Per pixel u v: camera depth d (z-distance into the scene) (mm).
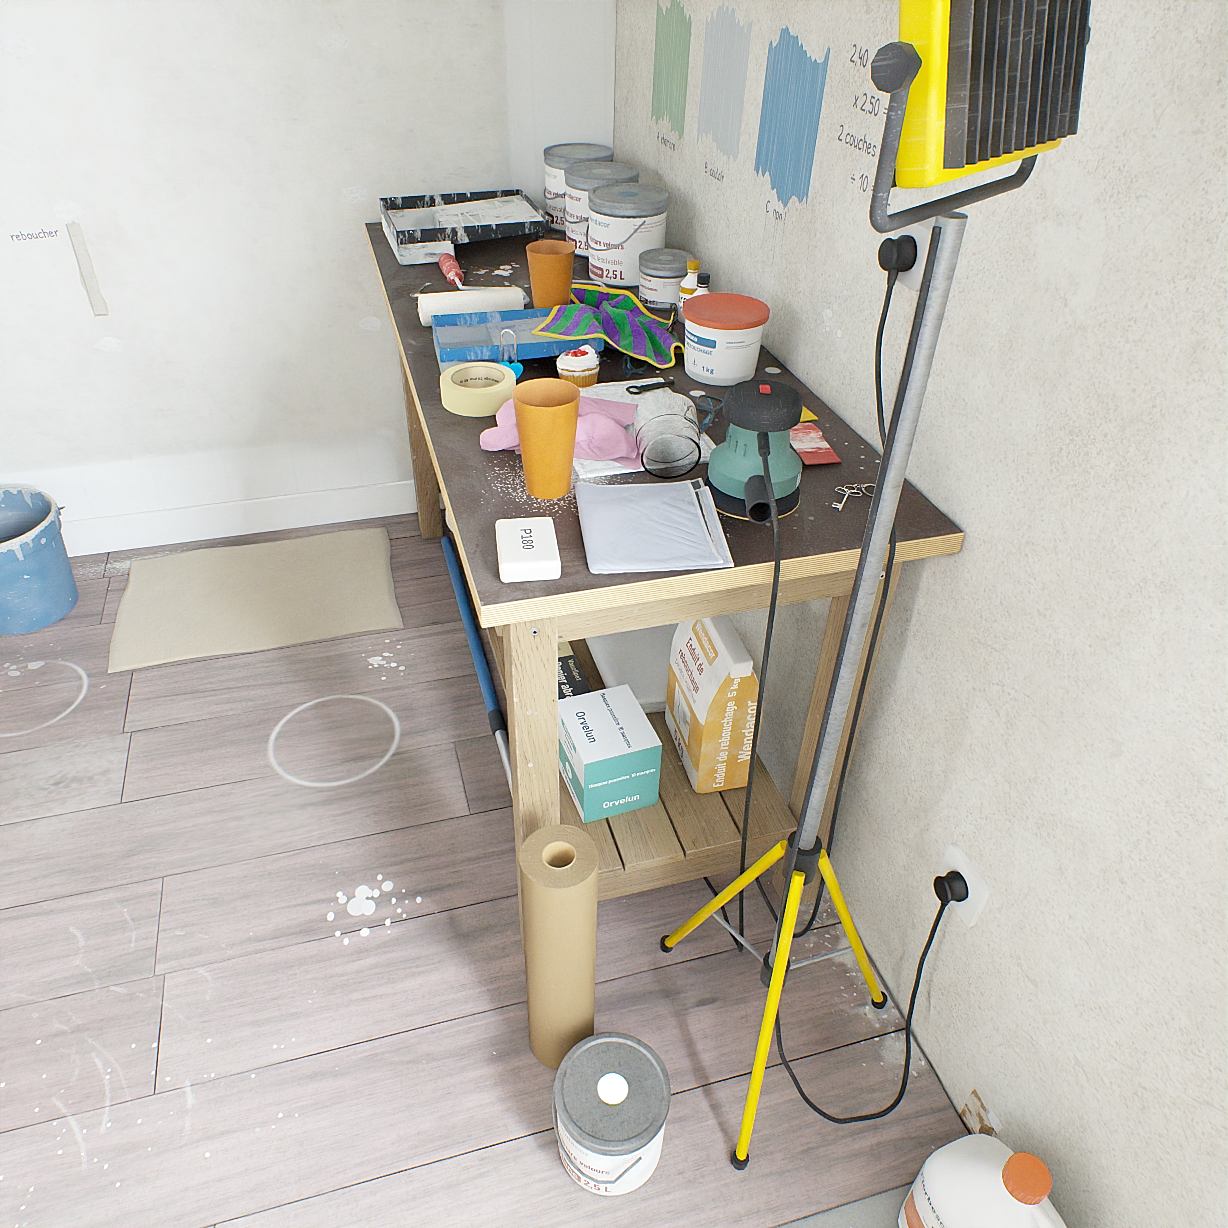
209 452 2424
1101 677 979
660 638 1863
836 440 1340
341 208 2166
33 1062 1423
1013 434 1051
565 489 1201
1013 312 1021
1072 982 1098
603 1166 1231
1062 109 707
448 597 2365
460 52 2046
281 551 2511
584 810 1505
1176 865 921
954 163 632
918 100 618
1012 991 1216
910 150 636
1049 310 969
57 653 2171
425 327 1655
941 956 1372
